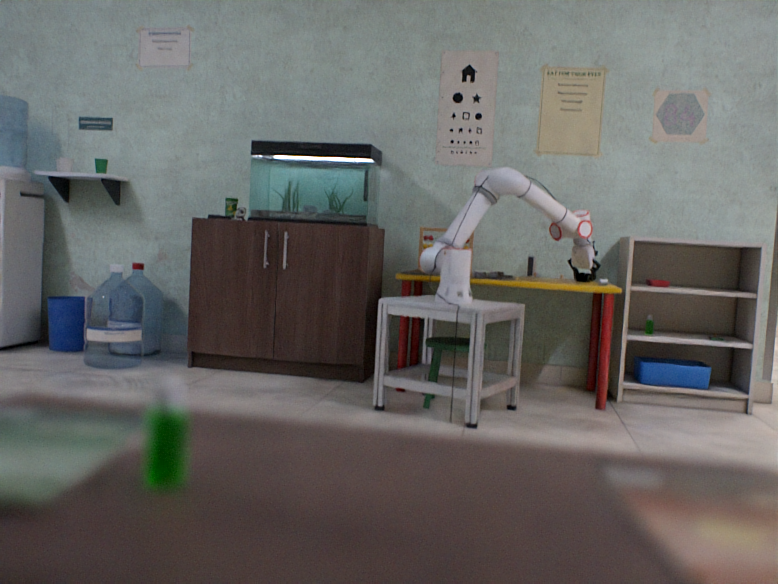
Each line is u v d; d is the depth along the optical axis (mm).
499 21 3578
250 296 3446
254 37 3788
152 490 612
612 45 3496
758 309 3150
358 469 699
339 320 3380
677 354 3485
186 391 3019
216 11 3814
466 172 3642
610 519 604
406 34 3657
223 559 490
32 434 726
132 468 665
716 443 2653
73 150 3990
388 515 585
